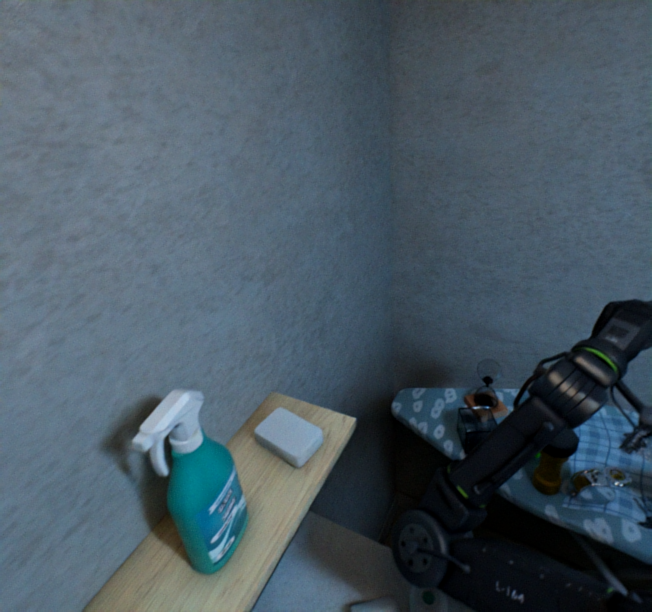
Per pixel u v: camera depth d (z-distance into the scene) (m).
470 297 1.255
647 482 0.980
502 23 0.915
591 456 1.040
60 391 0.460
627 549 0.884
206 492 0.499
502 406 1.164
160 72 0.499
